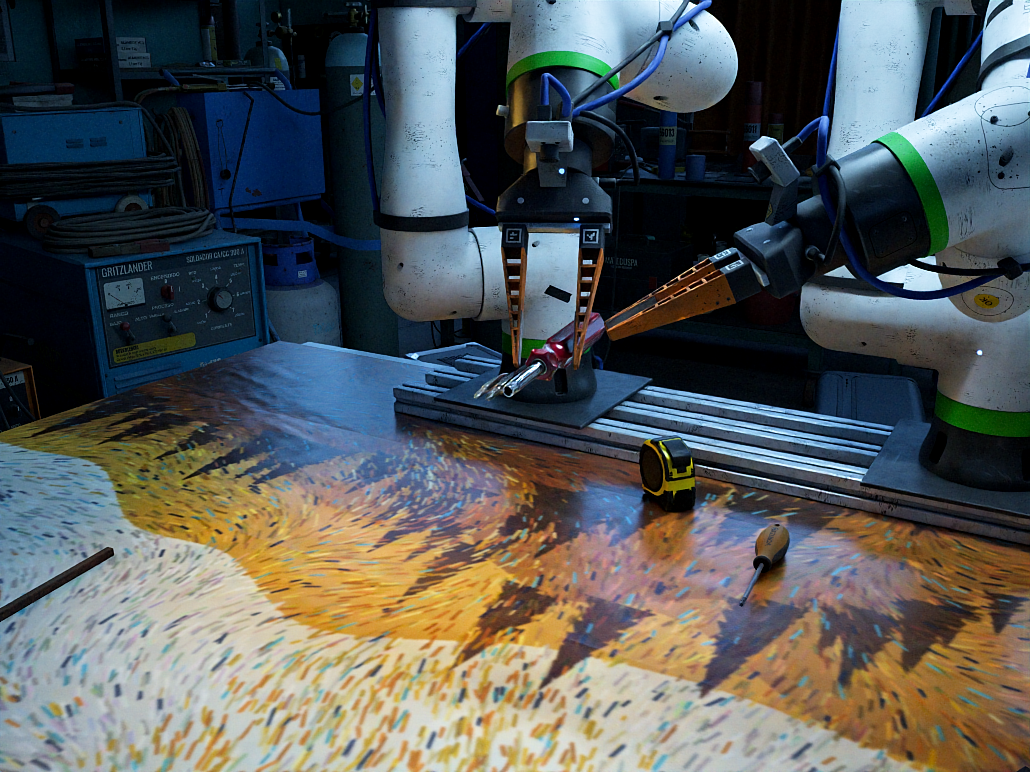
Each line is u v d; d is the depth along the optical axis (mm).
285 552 1076
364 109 1309
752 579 966
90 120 2778
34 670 861
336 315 3735
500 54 7233
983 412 1094
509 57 867
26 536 1116
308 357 1817
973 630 910
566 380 1412
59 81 4034
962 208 718
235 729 783
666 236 6948
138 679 849
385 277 1346
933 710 796
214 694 828
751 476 1228
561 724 787
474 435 1419
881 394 2323
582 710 804
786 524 1131
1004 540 1084
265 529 1131
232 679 849
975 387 1093
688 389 3944
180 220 2668
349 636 914
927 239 733
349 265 3742
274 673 858
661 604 964
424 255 1304
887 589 985
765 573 1021
